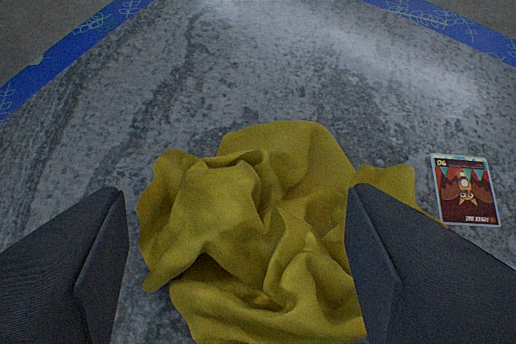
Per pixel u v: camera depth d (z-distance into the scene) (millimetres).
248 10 740
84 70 657
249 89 646
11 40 2061
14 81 645
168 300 482
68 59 671
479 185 574
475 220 547
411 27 737
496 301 80
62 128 599
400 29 732
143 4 744
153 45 689
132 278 493
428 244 99
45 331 76
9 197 539
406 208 114
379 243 102
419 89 661
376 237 104
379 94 651
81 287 88
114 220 115
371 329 105
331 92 649
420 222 108
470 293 83
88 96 630
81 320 90
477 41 730
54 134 593
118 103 625
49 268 90
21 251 95
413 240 100
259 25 721
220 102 631
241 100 635
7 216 525
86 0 2228
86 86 640
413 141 609
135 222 530
